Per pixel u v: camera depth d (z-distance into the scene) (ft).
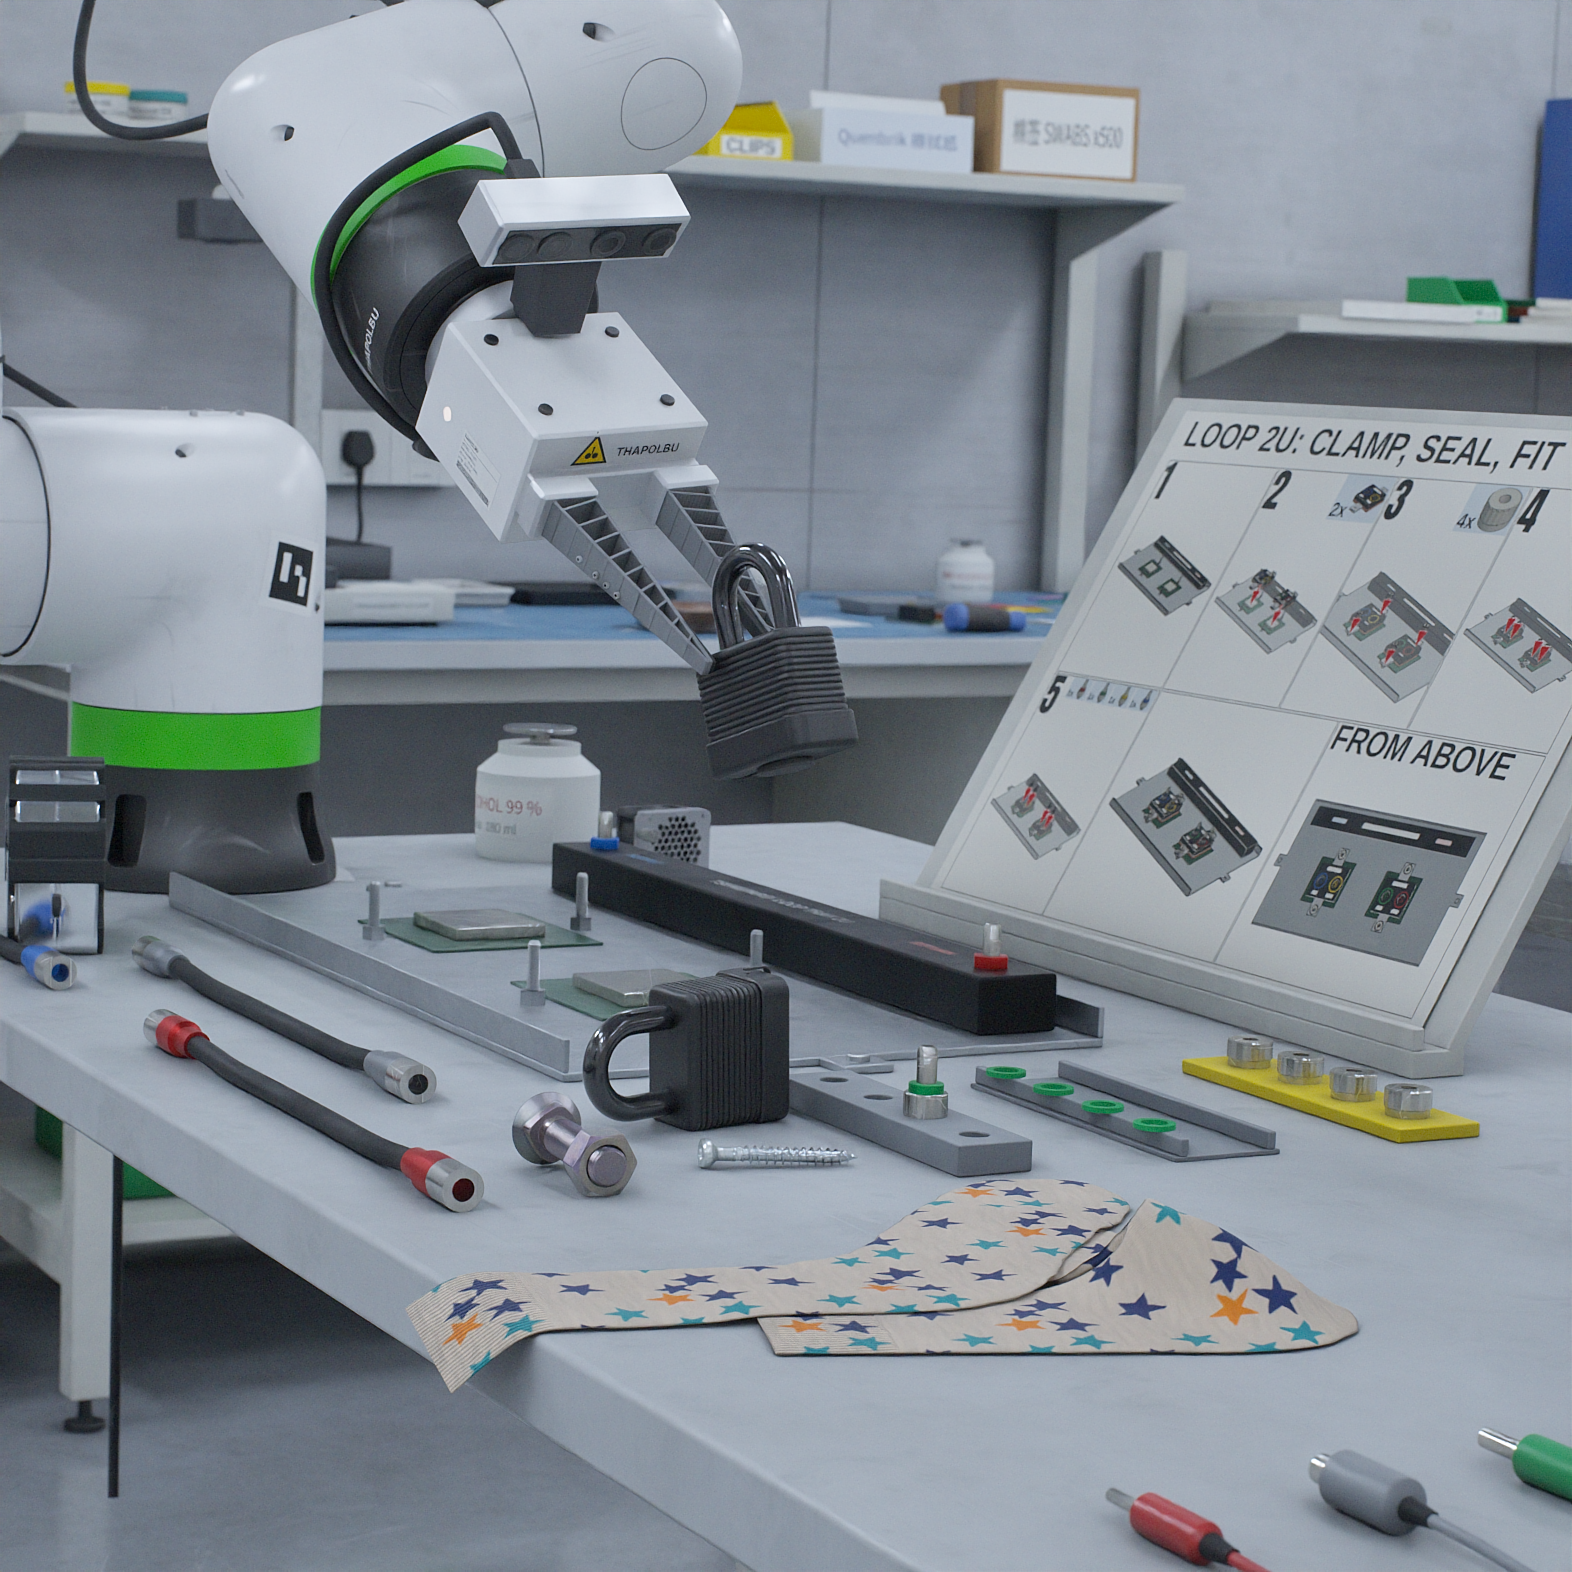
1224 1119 4.726
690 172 13.981
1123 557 6.514
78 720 6.580
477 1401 12.759
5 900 6.344
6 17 13.713
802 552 15.549
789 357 15.411
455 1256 3.980
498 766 7.057
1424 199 16.842
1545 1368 3.686
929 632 13.407
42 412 6.399
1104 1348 3.677
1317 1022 5.367
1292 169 16.483
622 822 6.823
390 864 6.950
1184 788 6.012
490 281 4.965
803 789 15.072
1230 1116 4.729
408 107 5.105
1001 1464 3.298
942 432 15.799
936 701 14.121
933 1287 3.872
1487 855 5.335
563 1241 4.064
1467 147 16.921
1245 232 16.405
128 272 14.044
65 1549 11.054
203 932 6.080
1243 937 5.688
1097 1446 3.364
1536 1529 3.167
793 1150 4.478
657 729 15.327
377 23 5.230
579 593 14.089
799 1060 5.108
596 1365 3.572
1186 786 6.010
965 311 15.782
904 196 15.347
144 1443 12.138
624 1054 5.087
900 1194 4.352
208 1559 11.010
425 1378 13.019
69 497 6.282
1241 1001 5.536
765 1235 4.125
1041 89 14.891
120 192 13.993
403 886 6.584
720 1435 3.356
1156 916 5.894
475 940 5.982
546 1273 3.891
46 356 13.934
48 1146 13.344
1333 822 5.657
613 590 4.706
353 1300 4.102
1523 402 17.245
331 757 14.663
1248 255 16.427
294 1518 11.422
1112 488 16.236
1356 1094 4.903
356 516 14.593
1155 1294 3.823
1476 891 5.314
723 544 4.806
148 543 6.358
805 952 5.772
